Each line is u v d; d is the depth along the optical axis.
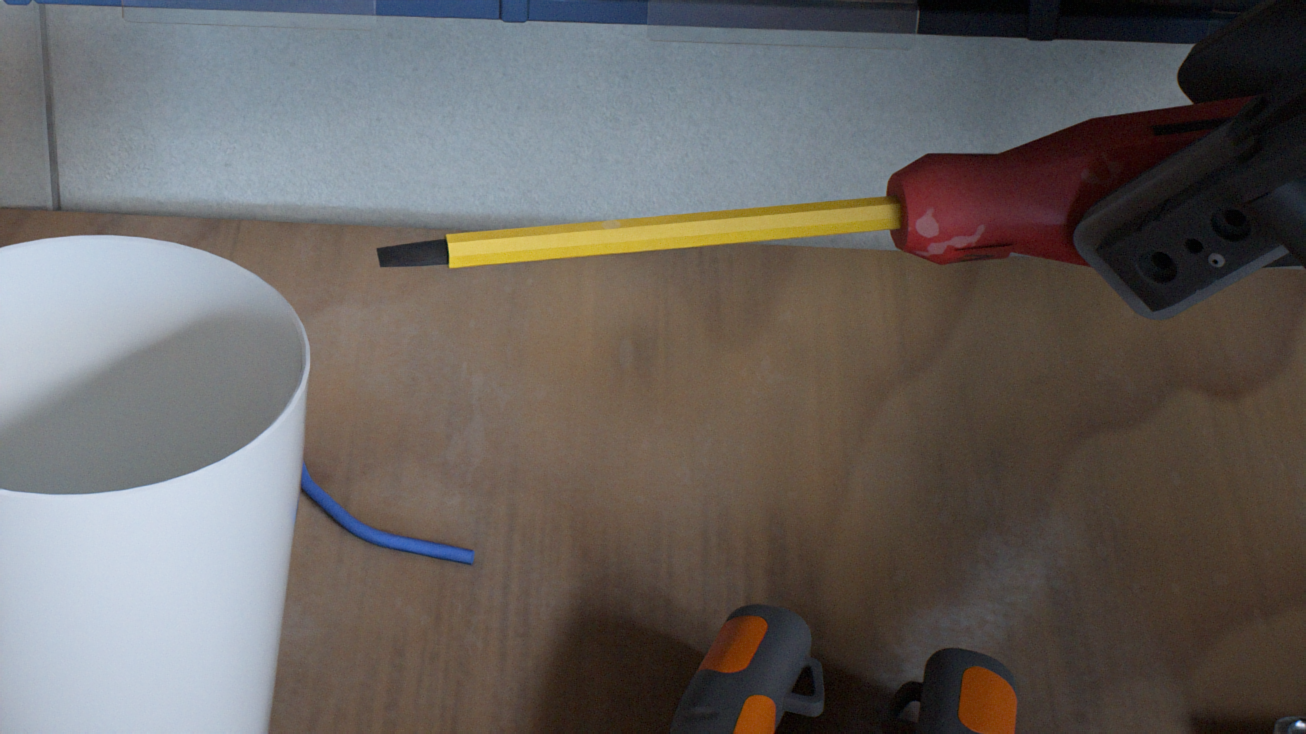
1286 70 0.525
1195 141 0.487
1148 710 0.647
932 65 0.793
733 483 0.724
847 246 0.825
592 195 0.831
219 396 0.651
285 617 0.689
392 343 0.782
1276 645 0.663
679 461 0.732
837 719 0.650
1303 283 0.784
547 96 0.817
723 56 0.802
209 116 0.839
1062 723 0.645
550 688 0.663
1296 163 0.439
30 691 0.601
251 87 0.831
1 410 0.660
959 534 0.702
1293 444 0.725
